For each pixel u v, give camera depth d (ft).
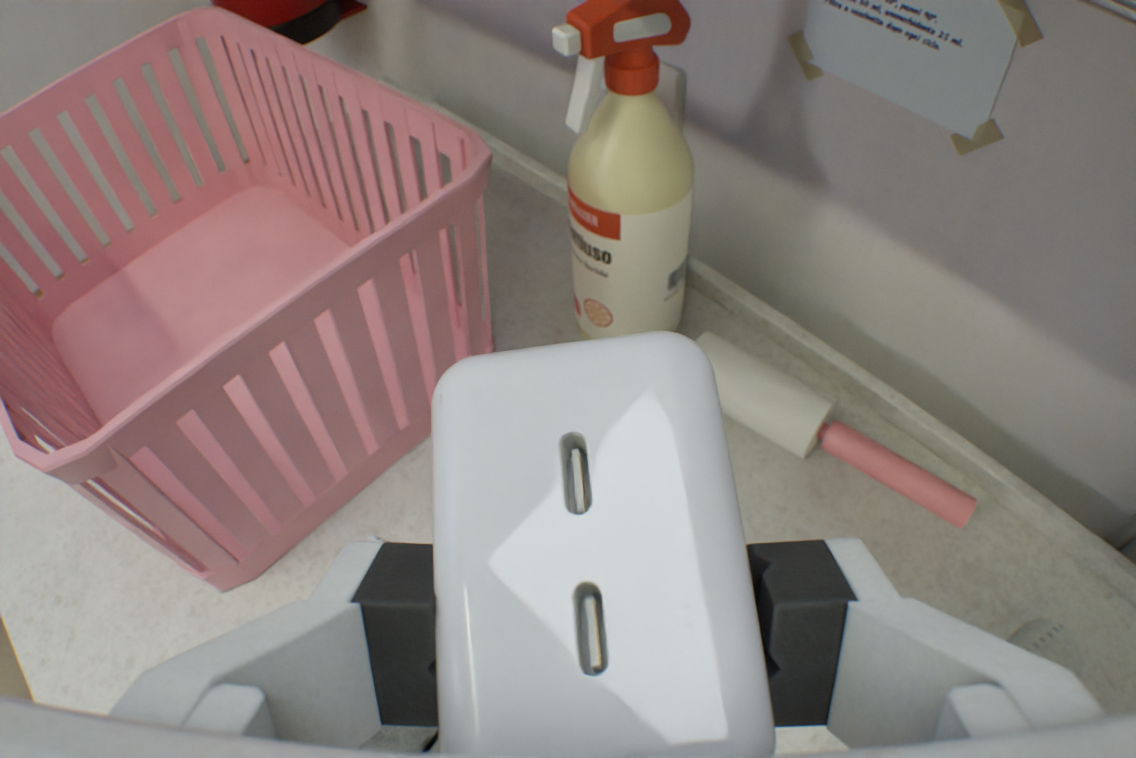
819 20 1.386
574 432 0.273
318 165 1.930
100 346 1.923
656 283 1.591
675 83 1.776
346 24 2.984
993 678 0.192
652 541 0.250
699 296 1.906
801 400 1.515
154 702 0.192
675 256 1.562
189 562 1.354
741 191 1.875
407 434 1.617
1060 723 0.168
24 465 1.701
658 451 0.264
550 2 1.969
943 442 1.529
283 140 2.012
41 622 1.434
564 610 0.244
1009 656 0.201
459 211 1.297
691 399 0.274
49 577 1.503
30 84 3.430
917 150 1.402
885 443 1.603
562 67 2.112
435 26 2.482
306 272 2.038
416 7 2.496
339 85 1.588
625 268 1.543
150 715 0.186
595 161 1.396
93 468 0.997
